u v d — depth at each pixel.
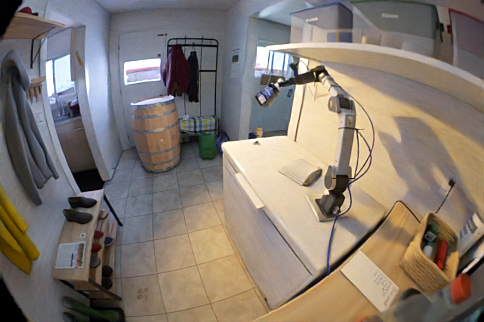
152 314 0.629
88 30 0.815
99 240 0.792
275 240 0.597
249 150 0.987
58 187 0.644
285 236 0.520
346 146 0.501
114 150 2.036
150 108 1.603
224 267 1.084
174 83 2.179
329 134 0.979
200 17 1.973
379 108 0.644
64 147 1.374
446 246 0.246
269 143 1.103
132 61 1.853
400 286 0.238
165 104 1.722
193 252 1.160
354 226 0.518
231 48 2.141
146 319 0.578
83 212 0.714
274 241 0.606
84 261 0.475
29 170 0.295
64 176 0.747
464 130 0.263
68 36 0.948
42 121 0.474
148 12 1.546
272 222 0.611
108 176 1.699
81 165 1.644
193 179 2.003
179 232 1.307
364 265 0.325
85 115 1.230
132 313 0.575
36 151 0.365
